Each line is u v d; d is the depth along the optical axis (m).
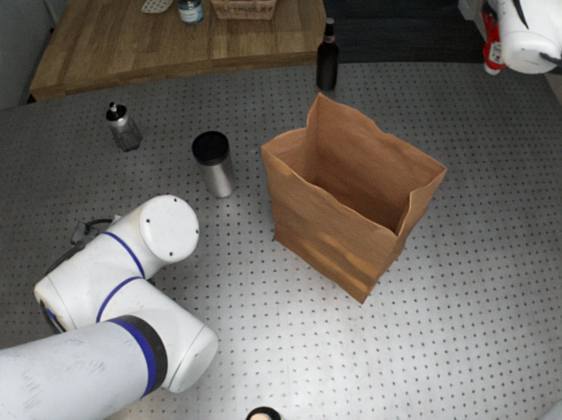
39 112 1.233
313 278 0.949
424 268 0.946
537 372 0.812
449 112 1.157
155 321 0.484
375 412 0.808
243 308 0.924
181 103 1.203
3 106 2.120
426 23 2.645
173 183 1.078
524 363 0.825
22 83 2.323
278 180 0.735
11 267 0.986
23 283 0.965
